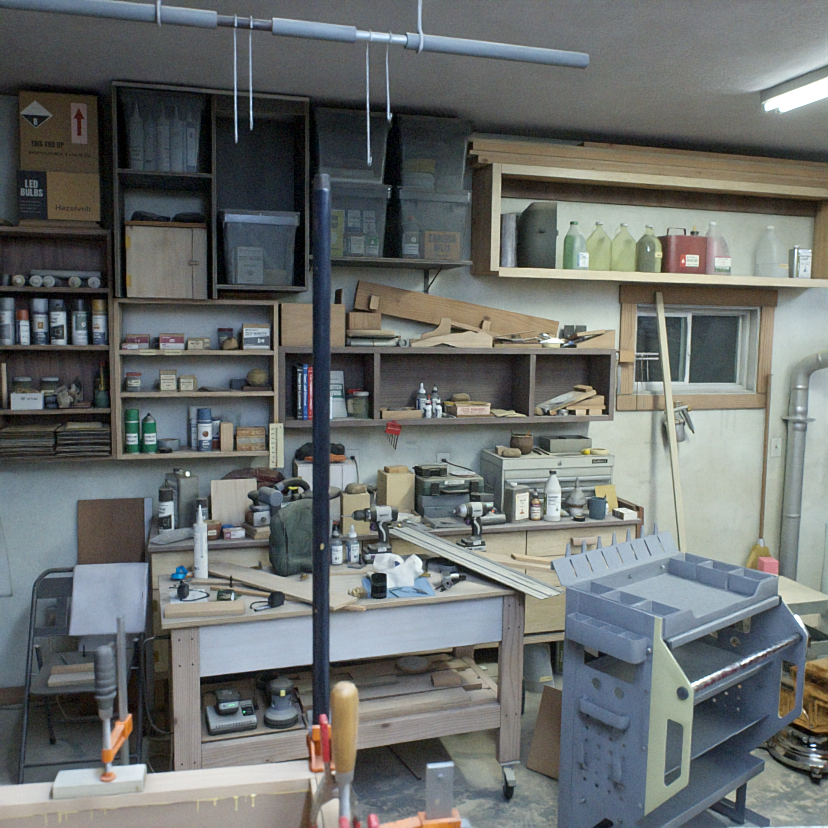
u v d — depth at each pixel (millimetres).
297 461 3964
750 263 4708
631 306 4509
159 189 3802
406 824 980
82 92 3532
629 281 4509
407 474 4054
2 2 1609
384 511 3379
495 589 3072
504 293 4318
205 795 1151
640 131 4108
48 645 3878
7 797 1113
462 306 4171
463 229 4221
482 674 3411
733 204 4615
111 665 1111
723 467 4802
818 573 5076
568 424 4499
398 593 3005
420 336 4014
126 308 3812
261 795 1169
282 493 3941
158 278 3553
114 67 3180
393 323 4172
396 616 2962
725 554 4871
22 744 3099
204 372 3938
